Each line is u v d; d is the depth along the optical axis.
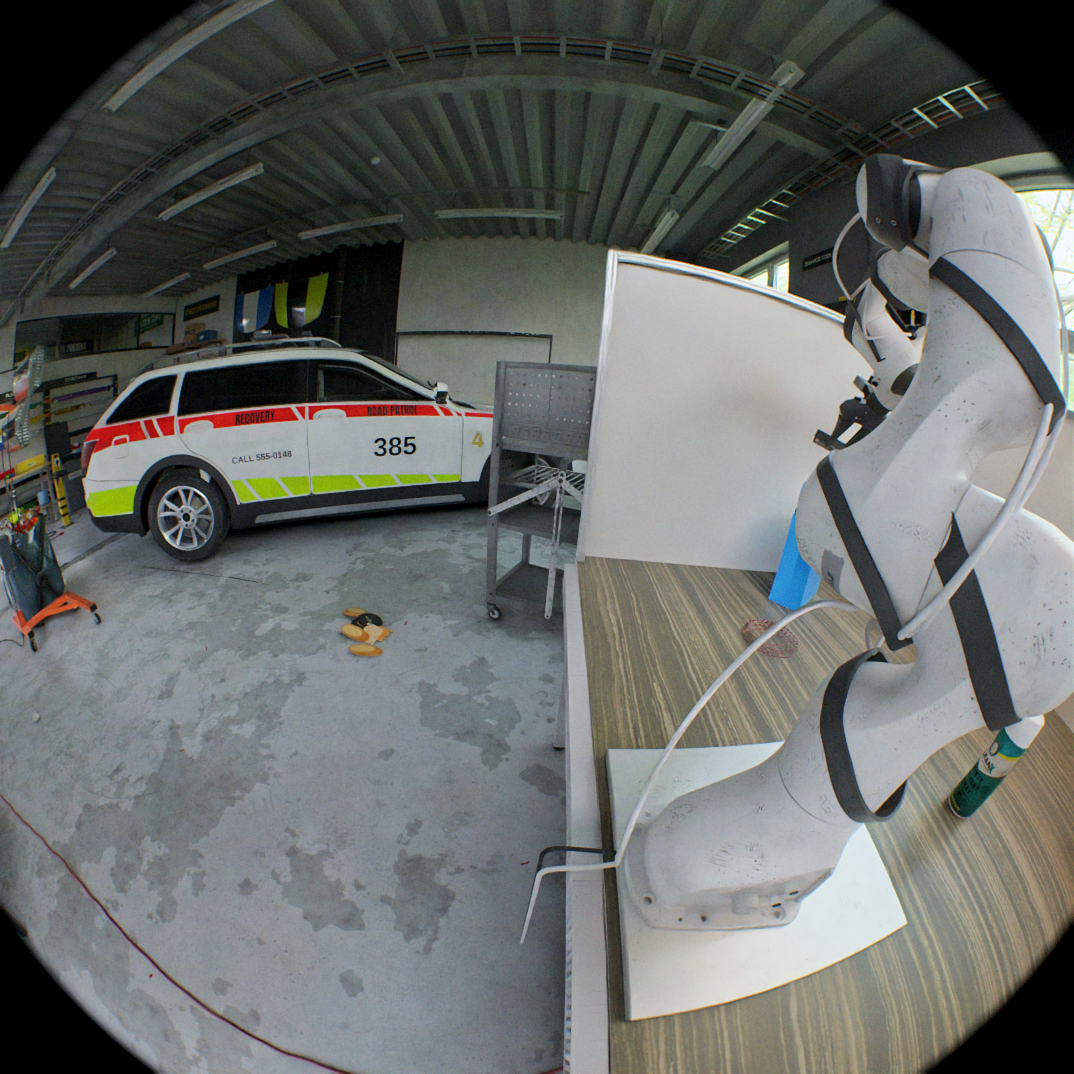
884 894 0.194
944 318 0.119
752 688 0.566
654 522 0.973
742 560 1.004
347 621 1.806
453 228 4.687
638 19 0.700
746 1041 0.105
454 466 2.861
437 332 5.436
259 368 2.040
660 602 0.817
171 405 1.716
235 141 1.220
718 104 1.234
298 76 0.767
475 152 2.574
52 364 2.418
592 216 4.178
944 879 0.175
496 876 0.805
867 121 0.826
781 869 0.206
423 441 2.660
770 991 0.150
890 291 0.308
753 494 0.931
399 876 0.759
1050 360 0.061
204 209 2.313
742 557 1.001
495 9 0.677
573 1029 0.148
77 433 3.430
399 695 1.408
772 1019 0.119
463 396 6.239
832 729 0.198
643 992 0.170
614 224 4.258
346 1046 0.269
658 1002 0.159
